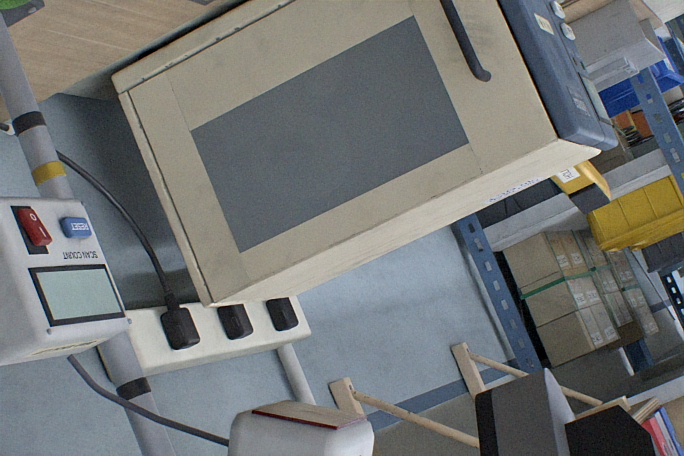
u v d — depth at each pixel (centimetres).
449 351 251.9
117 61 152.6
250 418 99.1
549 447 12.1
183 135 150.3
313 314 200.8
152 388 150.5
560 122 137.3
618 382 376.4
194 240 150.0
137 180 168.3
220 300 149.0
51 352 97.2
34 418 128.7
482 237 284.8
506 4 139.0
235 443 99.2
